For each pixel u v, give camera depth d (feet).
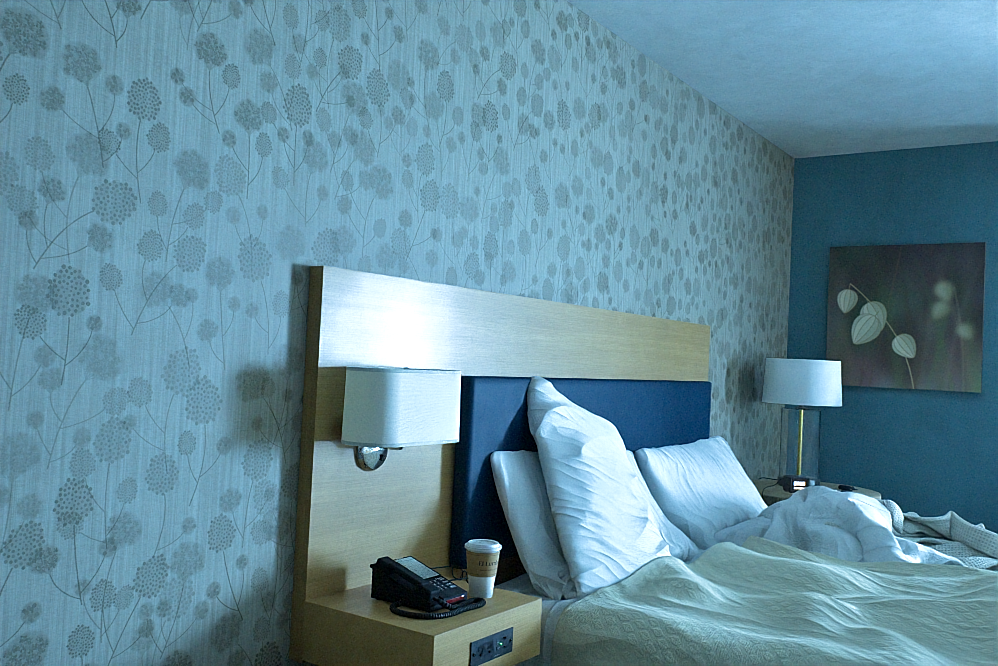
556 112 10.678
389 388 7.260
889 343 16.844
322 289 7.438
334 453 7.595
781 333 17.737
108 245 6.054
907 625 7.866
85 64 5.892
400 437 7.331
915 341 16.593
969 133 15.714
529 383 9.694
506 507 8.930
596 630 7.785
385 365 8.089
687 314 13.965
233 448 6.940
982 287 16.018
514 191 9.996
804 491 11.842
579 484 9.147
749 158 16.037
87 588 5.990
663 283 13.225
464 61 9.199
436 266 8.908
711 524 11.466
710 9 10.870
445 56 8.945
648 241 12.783
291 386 7.405
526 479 9.219
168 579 6.496
